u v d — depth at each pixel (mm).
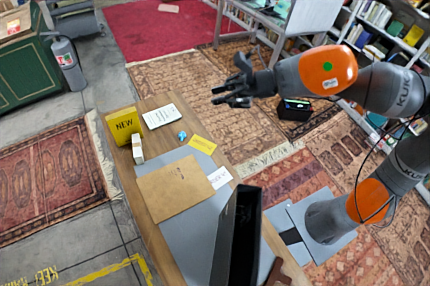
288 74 440
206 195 806
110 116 771
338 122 2194
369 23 1629
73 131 1844
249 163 1790
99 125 1913
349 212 631
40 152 1675
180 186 821
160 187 811
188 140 962
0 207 1328
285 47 2836
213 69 2554
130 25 3217
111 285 1153
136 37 2957
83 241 1297
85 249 1267
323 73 405
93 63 2514
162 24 3275
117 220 1418
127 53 2672
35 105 2018
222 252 503
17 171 1537
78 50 2707
